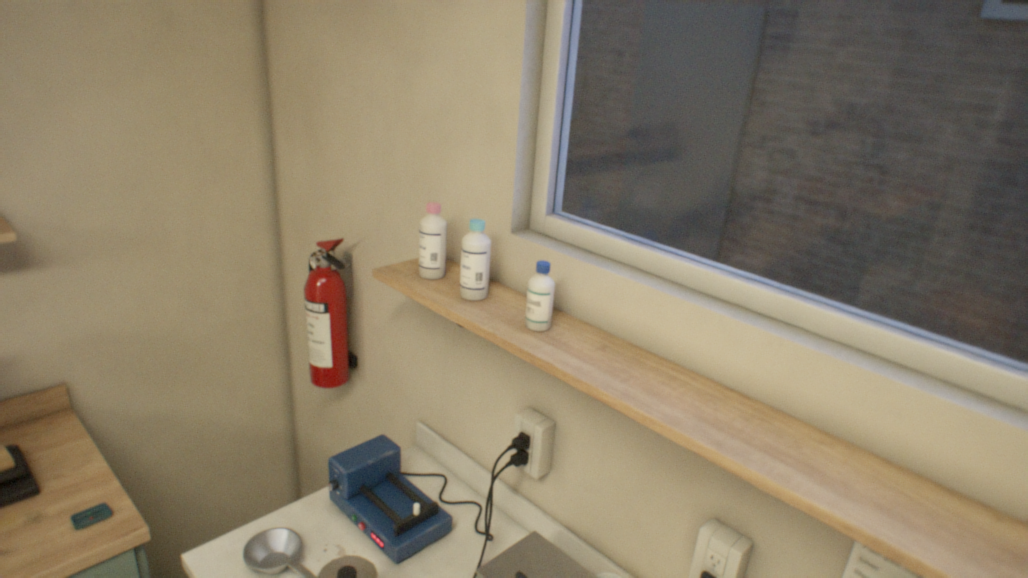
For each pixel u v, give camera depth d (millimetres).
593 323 1204
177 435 2031
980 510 800
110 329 1792
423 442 1701
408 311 1631
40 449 1610
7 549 1324
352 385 1936
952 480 834
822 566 991
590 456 1292
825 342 945
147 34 1626
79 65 1550
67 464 1567
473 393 1518
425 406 1678
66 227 1640
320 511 1484
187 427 2045
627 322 1147
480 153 1311
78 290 1706
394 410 1795
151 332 1872
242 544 1379
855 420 903
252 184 1936
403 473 1606
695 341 1057
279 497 2388
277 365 2199
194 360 1989
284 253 2052
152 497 2040
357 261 1749
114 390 1853
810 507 795
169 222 1808
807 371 936
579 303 1217
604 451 1261
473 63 1266
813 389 936
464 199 1379
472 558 1389
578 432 1300
